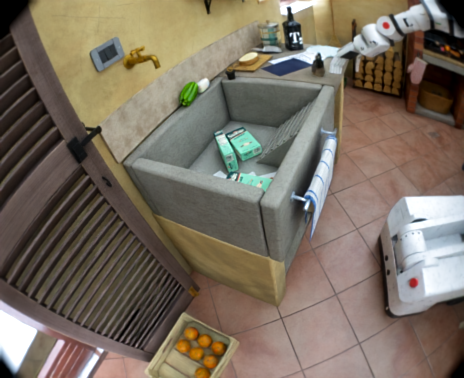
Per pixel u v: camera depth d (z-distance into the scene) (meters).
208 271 1.288
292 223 0.745
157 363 1.057
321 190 0.674
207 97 1.057
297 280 1.296
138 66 0.777
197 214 0.809
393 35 0.599
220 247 0.929
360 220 1.441
